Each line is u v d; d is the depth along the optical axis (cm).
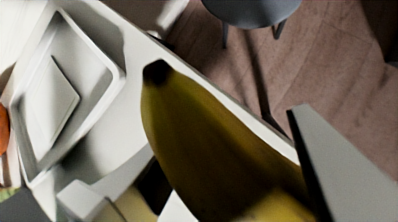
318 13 31.2
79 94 21.3
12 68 48.2
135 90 15.9
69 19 26.5
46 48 33.0
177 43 79.9
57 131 20.5
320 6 31.0
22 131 28.0
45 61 31.6
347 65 18.4
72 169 16.3
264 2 25.7
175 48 79.7
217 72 58.8
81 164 15.9
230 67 55.2
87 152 16.2
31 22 45.5
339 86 18.6
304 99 26.8
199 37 71.9
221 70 57.8
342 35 22.1
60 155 16.1
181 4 80.3
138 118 14.2
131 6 62.9
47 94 26.0
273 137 5.4
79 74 22.9
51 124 22.1
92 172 14.3
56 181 16.9
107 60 17.4
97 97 18.8
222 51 60.7
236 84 50.2
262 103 38.7
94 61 21.8
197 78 11.9
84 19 27.6
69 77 24.3
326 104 20.1
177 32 82.3
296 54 34.9
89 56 22.9
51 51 31.3
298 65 33.0
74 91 21.5
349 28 20.4
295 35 37.2
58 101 23.1
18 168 24.8
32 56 32.1
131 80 16.8
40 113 25.4
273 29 45.5
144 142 12.4
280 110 32.2
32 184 16.8
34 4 43.9
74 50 26.0
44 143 22.1
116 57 19.7
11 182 24.5
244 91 46.4
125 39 19.8
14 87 40.1
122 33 20.5
